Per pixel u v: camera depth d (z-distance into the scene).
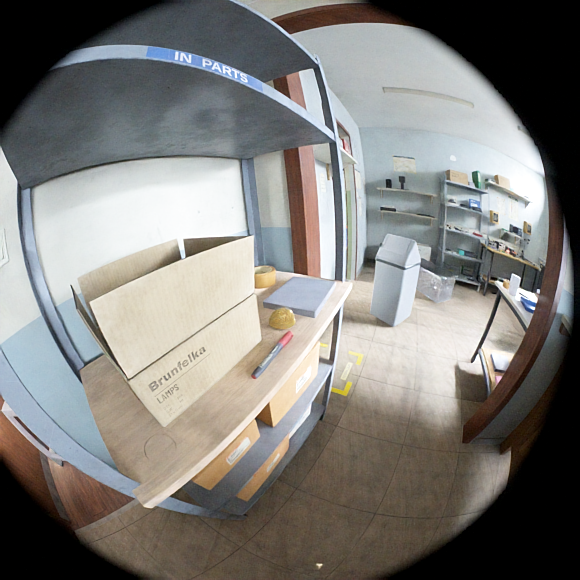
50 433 0.065
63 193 0.255
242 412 0.272
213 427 0.247
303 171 0.640
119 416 0.245
